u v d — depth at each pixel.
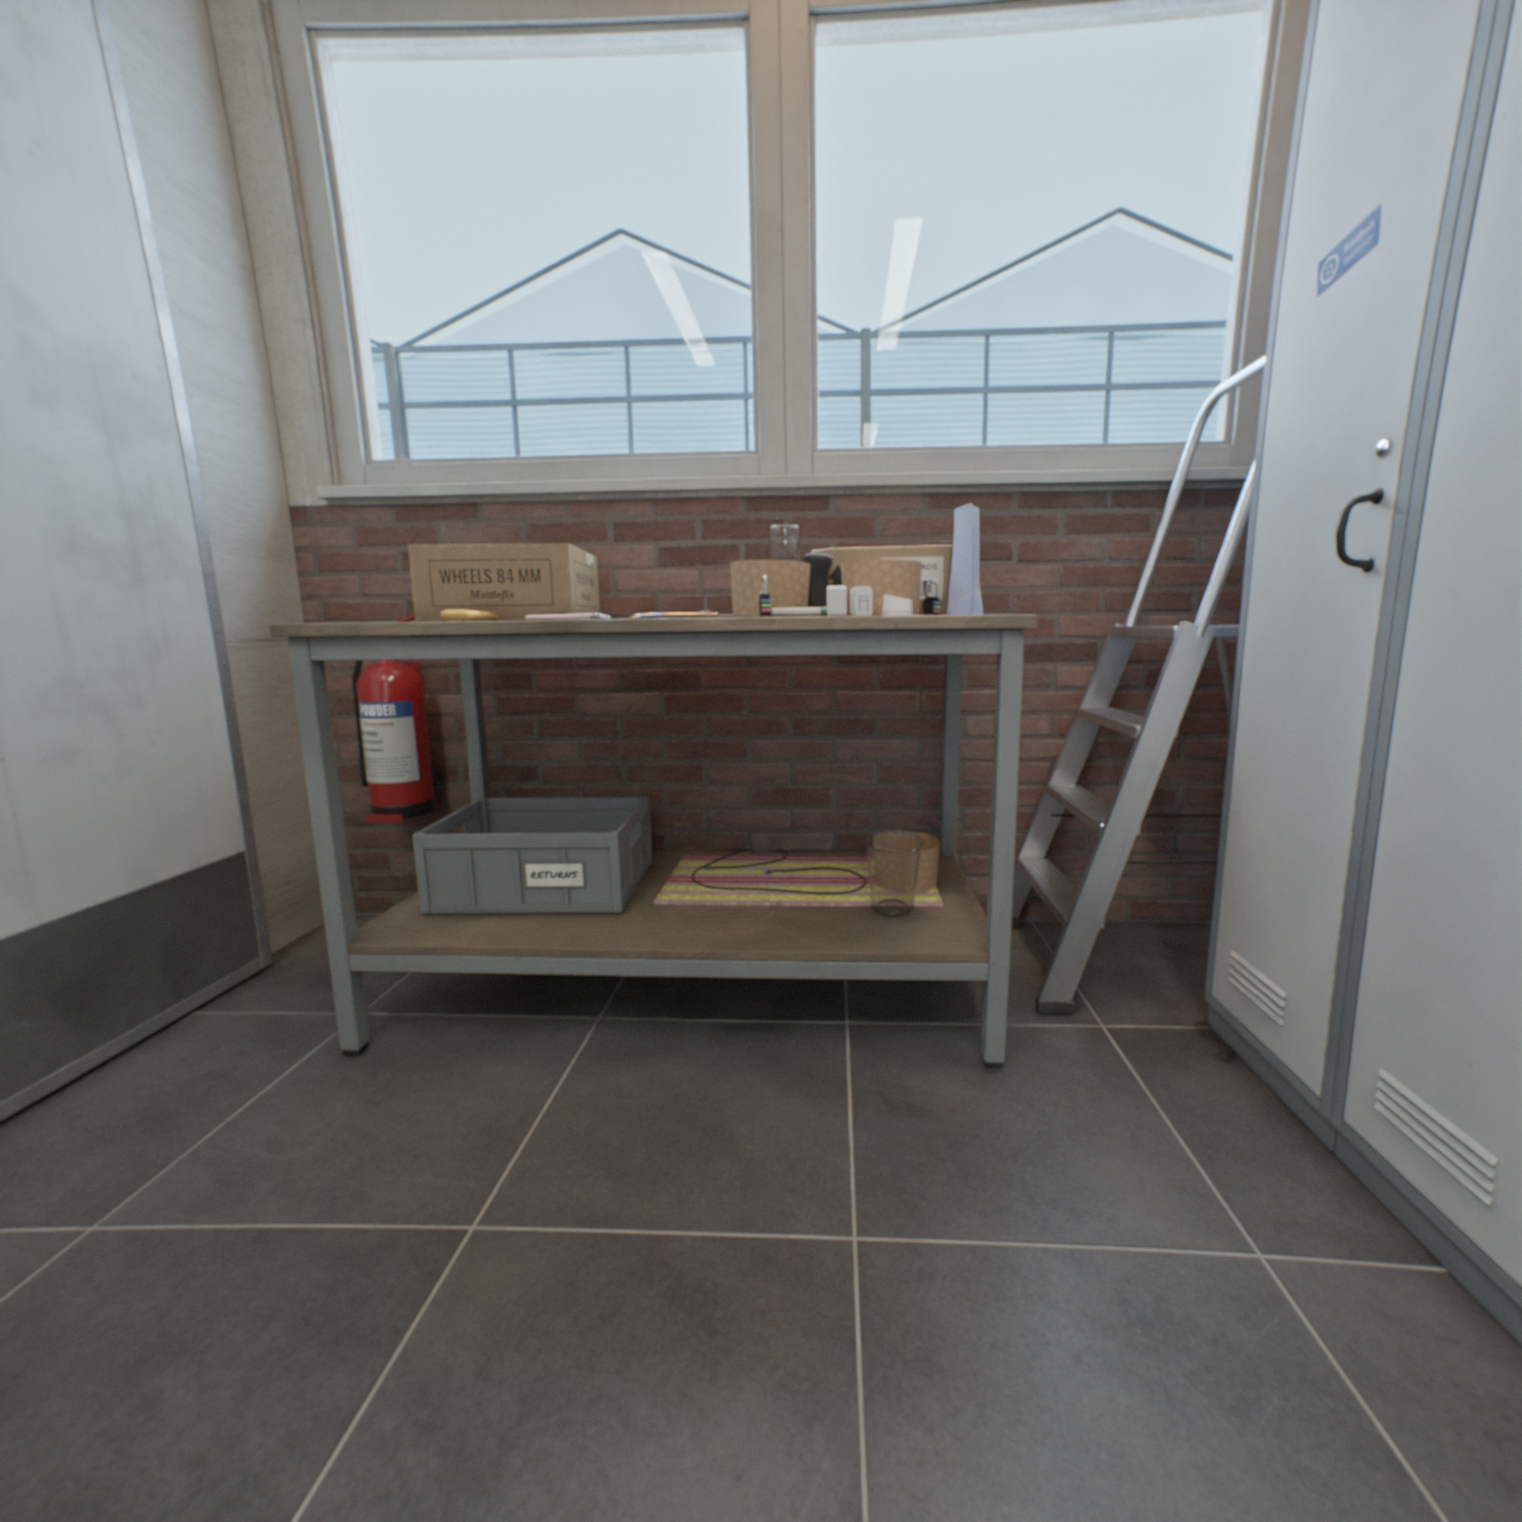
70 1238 0.926
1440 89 0.854
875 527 1.707
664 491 1.703
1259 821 1.176
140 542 1.337
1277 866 1.129
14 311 1.159
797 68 1.577
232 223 1.628
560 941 1.262
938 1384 0.720
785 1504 0.628
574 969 1.238
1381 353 0.922
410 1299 0.820
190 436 1.439
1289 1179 0.979
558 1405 0.707
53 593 1.196
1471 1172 0.801
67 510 1.219
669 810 1.851
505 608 1.343
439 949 1.247
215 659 1.489
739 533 1.724
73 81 1.263
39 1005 1.177
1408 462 0.877
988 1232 0.895
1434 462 0.841
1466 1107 0.806
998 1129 1.079
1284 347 1.113
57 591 1.201
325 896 1.235
